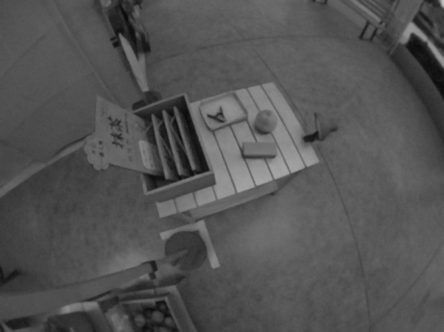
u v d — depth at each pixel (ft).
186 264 3.540
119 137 1.580
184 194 2.081
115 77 3.543
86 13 1.838
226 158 2.222
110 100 3.879
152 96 4.870
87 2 1.644
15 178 4.496
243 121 2.370
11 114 2.374
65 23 1.657
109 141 1.440
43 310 0.355
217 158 2.226
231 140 2.291
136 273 1.385
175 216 2.416
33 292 0.364
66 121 3.750
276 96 2.489
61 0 1.268
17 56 1.469
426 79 4.219
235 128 2.341
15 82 1.863
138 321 2.118
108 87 3.656
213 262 3.694
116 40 2.745
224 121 2.308
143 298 2.373
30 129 3.176
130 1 5.950
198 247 3.649
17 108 2.399
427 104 4.809
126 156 1.578
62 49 2.074
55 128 3.746
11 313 0.175
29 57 1.705
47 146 4.093
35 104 2.699
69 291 0.588
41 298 0.387
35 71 2.066
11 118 2.449
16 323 1.895
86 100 3.512
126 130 1.713
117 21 3.846
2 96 1.820
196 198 2.090
